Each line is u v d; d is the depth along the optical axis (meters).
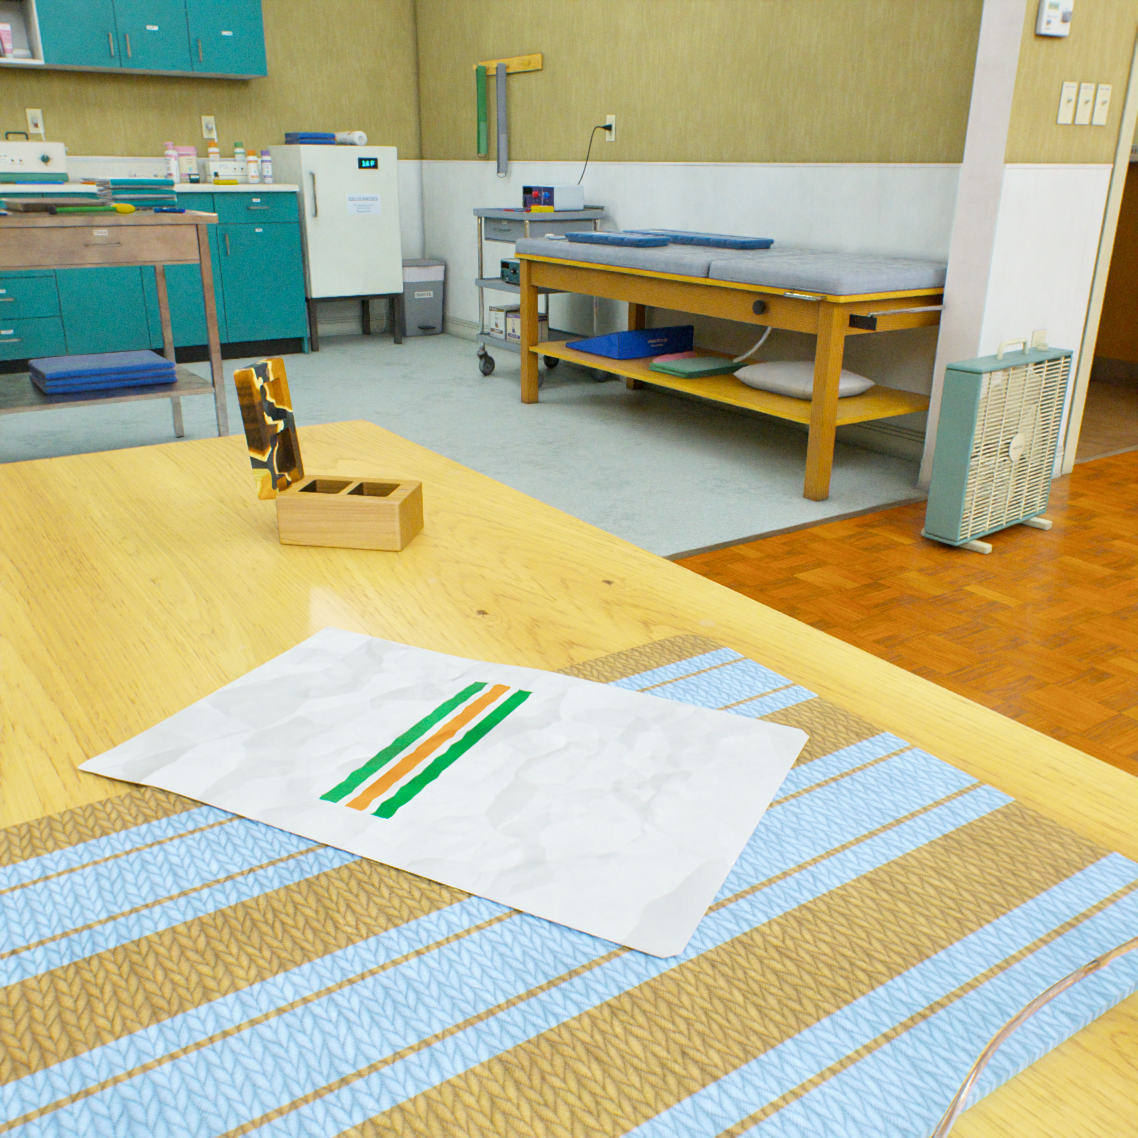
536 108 5.611
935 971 0.378
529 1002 0.362
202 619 0.671
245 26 5.670
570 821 0.459
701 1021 0.355
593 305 5.252
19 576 0.737
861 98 3.912
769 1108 0.322
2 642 0.637
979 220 3.276
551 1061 0.338
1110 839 0.460
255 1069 0.335
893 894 0.417
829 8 3.955
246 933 0.393
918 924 0.401
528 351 4.807
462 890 0.417
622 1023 0.353
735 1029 0.351
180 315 5.634
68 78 5.580
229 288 5.732
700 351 4.700
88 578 0.735
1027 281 3.393
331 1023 0.353
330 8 6.191
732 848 0.440
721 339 4.757
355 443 1.091
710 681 0.587
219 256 5.658
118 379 3.631
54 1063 0.337
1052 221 3.374
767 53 4.240
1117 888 0.422
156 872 0.426
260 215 5.710
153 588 0.719
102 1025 0.351
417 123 6.671
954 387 2.931
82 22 5.264
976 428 2.928
